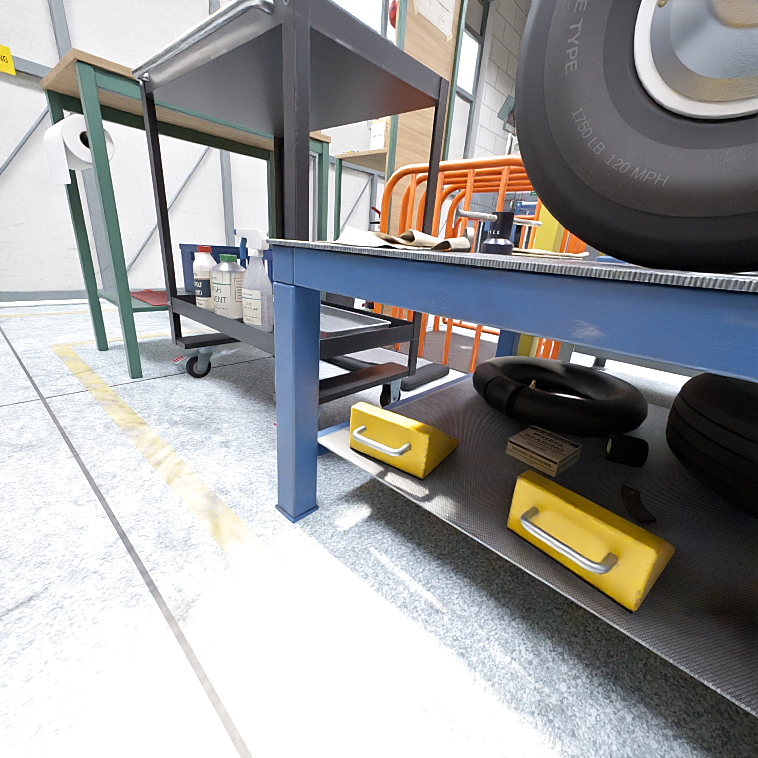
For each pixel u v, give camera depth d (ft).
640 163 1.193
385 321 3.478
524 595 1.752
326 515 2.151
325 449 2.149
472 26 12.946
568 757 1.213
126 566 1.748
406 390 4.052
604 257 2.809
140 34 6.653
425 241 1.735
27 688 1.288
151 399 3.422
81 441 2.698
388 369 3.394
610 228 1.300
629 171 1.211
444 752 1.195
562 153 1.334
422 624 1.581
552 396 2.346
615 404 2.307
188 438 2.833
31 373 3.789
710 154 1.096
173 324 3.733
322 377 4.285
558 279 0.911
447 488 1.748
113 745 1.163
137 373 3.843
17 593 1.598
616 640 1.587
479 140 14.424
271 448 2.782
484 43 13.428
